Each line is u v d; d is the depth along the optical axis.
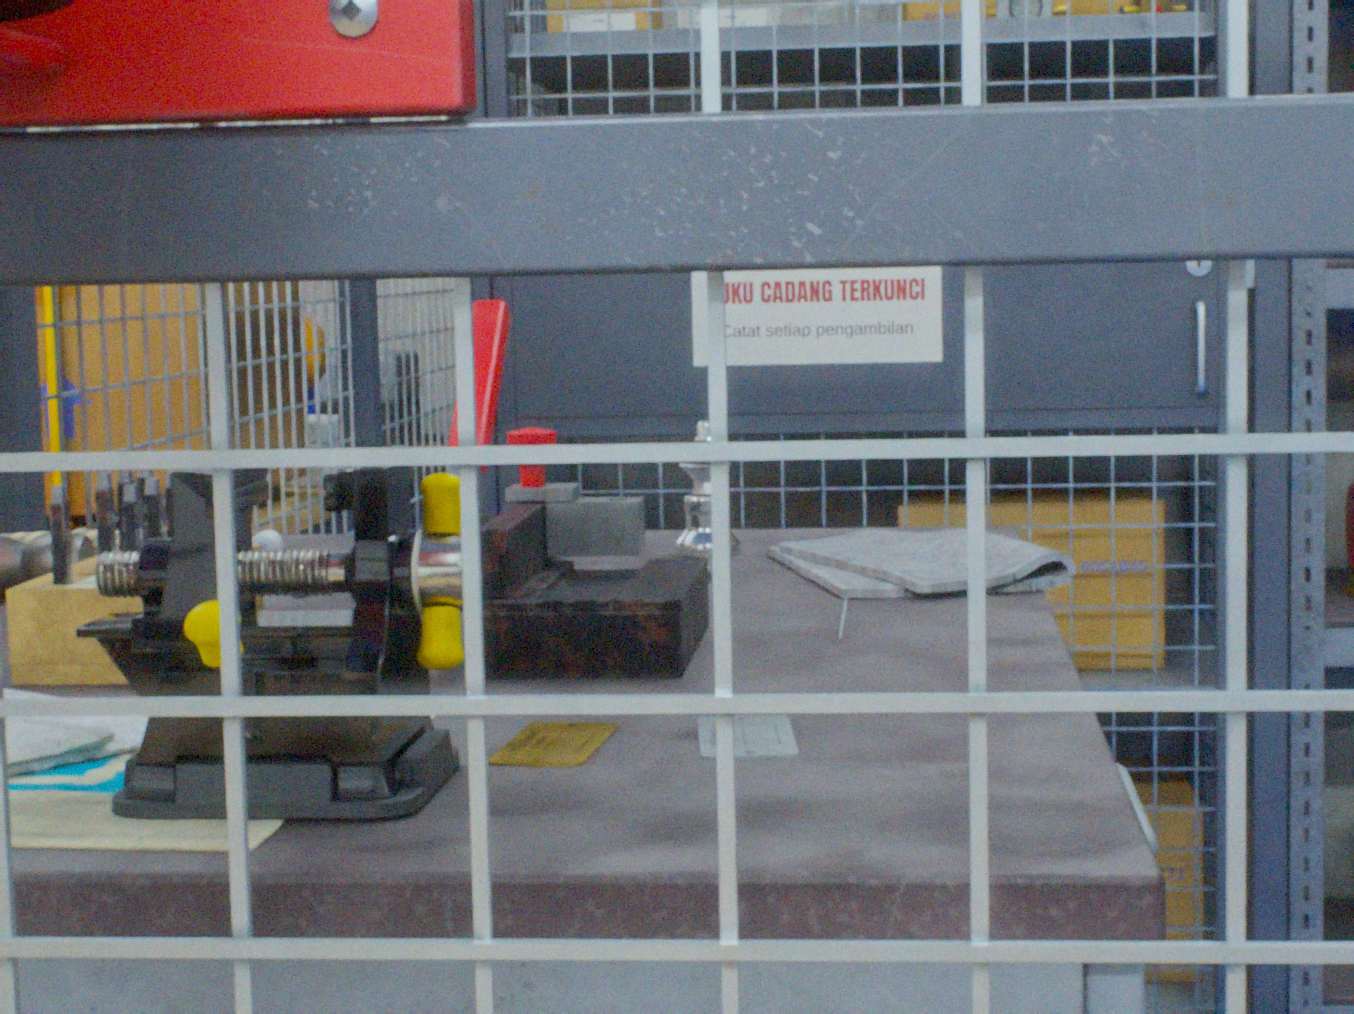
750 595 1.090
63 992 0.624
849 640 0.957
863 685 0.857
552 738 0.770
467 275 0.460
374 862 0.620
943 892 0.596
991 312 2.900
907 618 1.011
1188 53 3.161
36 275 0.467
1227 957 0.471
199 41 0.454
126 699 0.487
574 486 0.981
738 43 2.943
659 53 2.973
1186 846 3.142
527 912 0.607
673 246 0.455
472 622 0.481
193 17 0.453
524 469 0.982
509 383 2.962
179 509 0.684
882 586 1.077
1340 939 3.414
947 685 0.853
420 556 0.687
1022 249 0.449
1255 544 2.901
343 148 0.459
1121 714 3.648
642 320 2.939
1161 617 3.093
